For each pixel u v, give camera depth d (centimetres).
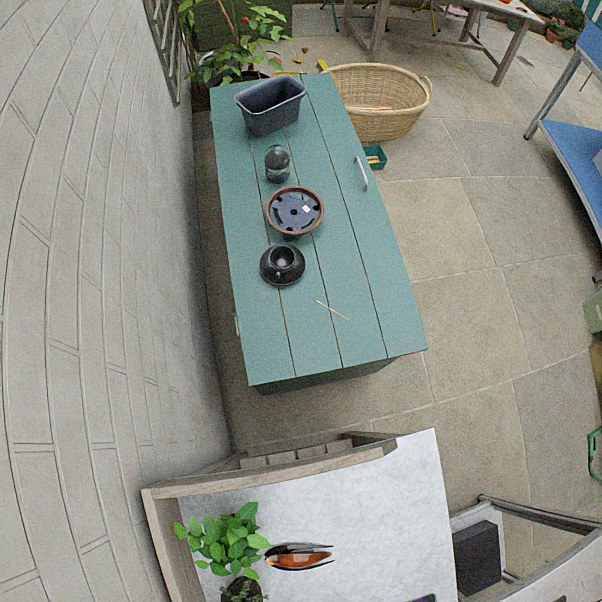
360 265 100.0
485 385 143.7
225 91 119.8
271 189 106.6
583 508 124.6
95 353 44.8
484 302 154.0
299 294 97.5
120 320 56.0
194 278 130.7
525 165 179.1
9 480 21.2
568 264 161.1
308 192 101.0
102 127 53.7
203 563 41.4
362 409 141.3
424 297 154.2
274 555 50.8
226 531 43.7
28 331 29.8
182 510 54.3
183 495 45.8
